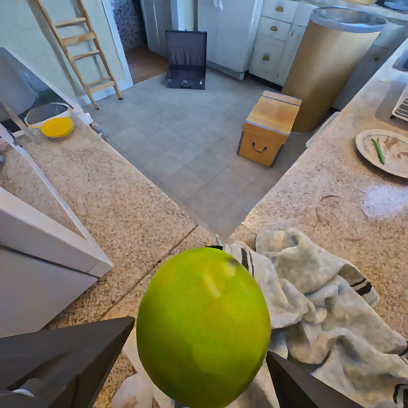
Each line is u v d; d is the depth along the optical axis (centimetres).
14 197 16.8
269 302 23.9
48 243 18.4
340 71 148.7
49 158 47.3
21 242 16.2
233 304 7.0
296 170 47.5
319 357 25.0
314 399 6.0
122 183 43.5
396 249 36.5
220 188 157.5
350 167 48.7
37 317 24.3
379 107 65.2
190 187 157.1
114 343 6.8
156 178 161.5
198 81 240.1
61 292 24.9
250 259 24.6
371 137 53.9
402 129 58.8
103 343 6.2
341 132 57.0
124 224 37.7
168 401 24.0
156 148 182.6
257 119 151.7
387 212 41.2
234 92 247.9
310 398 6.0
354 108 64.9
